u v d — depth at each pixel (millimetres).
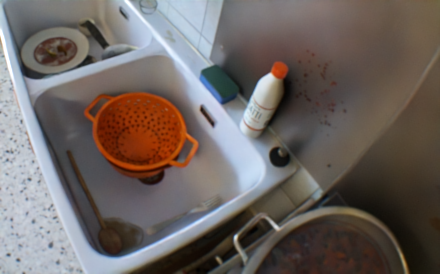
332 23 398
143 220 659
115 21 1055
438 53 194
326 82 439
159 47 803
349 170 348
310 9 431
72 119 786
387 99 330
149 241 621
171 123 744
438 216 209
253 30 573
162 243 446
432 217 219
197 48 786
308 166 517
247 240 795
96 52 1065
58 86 703
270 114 540
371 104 360
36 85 697
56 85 703
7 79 1852
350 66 386
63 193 505
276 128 585
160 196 705
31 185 1366
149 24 857
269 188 513
